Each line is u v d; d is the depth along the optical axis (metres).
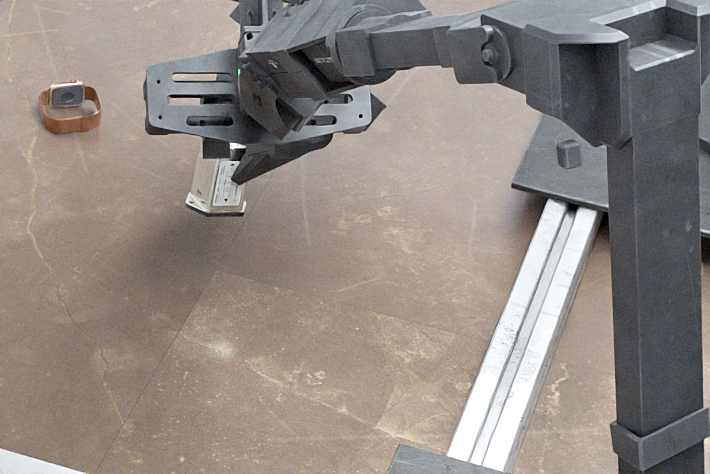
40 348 1.435
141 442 1.370
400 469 1.304
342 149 1.649
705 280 1.554
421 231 1.573
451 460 1.314
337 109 1.357
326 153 1.643
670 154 0.955
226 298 1.493
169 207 1.572
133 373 1.422
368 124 1.361
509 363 1.411
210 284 1.504
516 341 1.429
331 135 1.475
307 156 1.638
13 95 1.671
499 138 1.678
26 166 1.598
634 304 0.976
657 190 0.957
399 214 1.588
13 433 1.367
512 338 1.421
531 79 0.944
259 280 1.512
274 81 1.233
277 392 1.418
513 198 1.616
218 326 1.468
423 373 1.446
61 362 1.425
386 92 1.718
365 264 1.536
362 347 1.462
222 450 1.370
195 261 1.523
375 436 1.392
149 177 1.599
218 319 1.474
